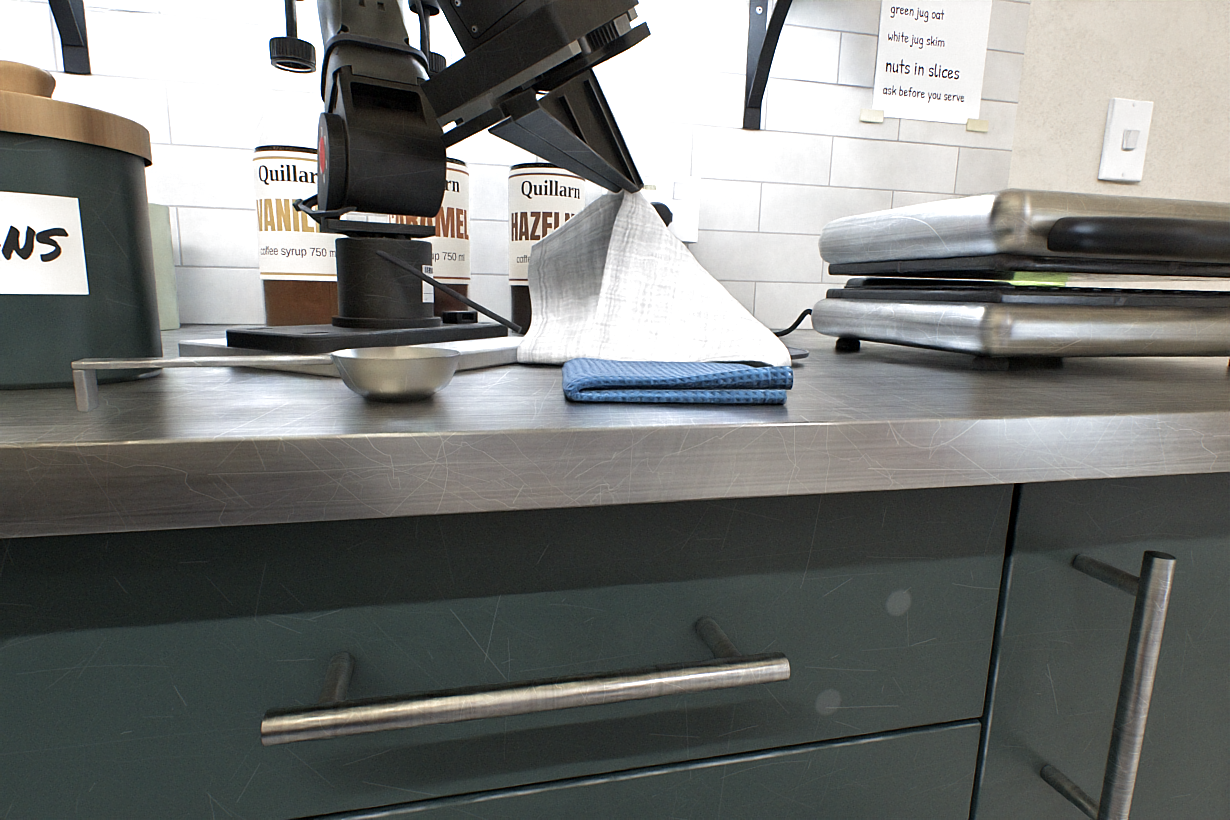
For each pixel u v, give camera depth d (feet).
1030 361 1.709
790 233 2.912
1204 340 1.500
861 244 1.796
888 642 1.088
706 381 0.937
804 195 2.895
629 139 2.682
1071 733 1.222
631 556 0.955
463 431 0.738
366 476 0.721
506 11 0.994
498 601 0.921
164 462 0.673
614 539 0.944
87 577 0.796
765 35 2.583
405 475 0.730
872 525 1.040
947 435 0.884
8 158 0.891
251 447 0.689
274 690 0.872
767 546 1.004
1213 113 3.358
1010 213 1.343
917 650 1.105
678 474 0.805
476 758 0.956
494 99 1.066
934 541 1.073
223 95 2.336
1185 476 1.173
